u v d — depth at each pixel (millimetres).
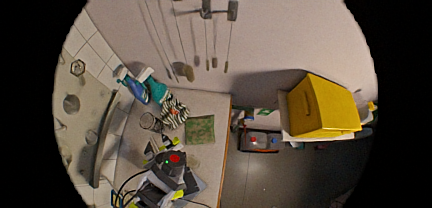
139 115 549
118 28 248
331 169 1012
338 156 1088
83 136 228
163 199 165
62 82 126
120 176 387
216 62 406
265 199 970
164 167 194
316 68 306
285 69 365
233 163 1198
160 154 286
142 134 504
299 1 138
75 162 160
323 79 305
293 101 407
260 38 276
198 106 579
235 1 188
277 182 1061
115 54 375
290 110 424
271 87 492
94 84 282
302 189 964
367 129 590
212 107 578
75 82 185
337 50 197
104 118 360
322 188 899
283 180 1064
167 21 253
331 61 246
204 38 310
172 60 419
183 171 244
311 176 1031
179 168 209
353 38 125
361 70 188
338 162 1038
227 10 216
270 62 354
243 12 213
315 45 227
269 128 1237
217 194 395
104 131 323
